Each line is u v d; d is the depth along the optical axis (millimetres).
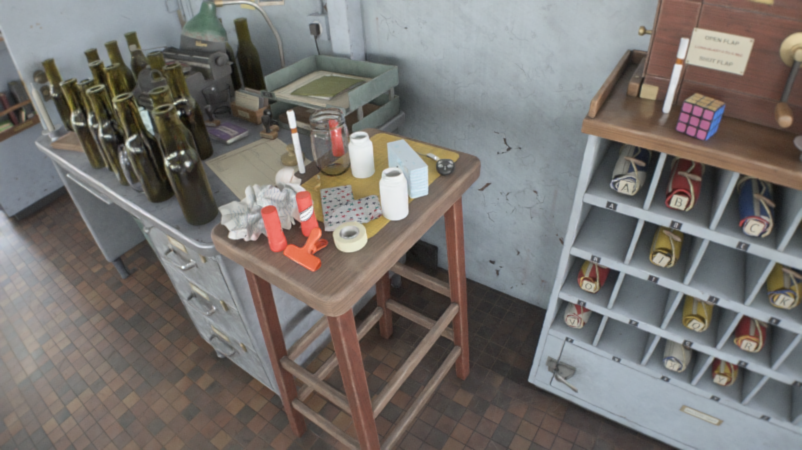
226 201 1025
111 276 1940
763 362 840
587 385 1186
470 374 1447
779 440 892
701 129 692
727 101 753
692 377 983
